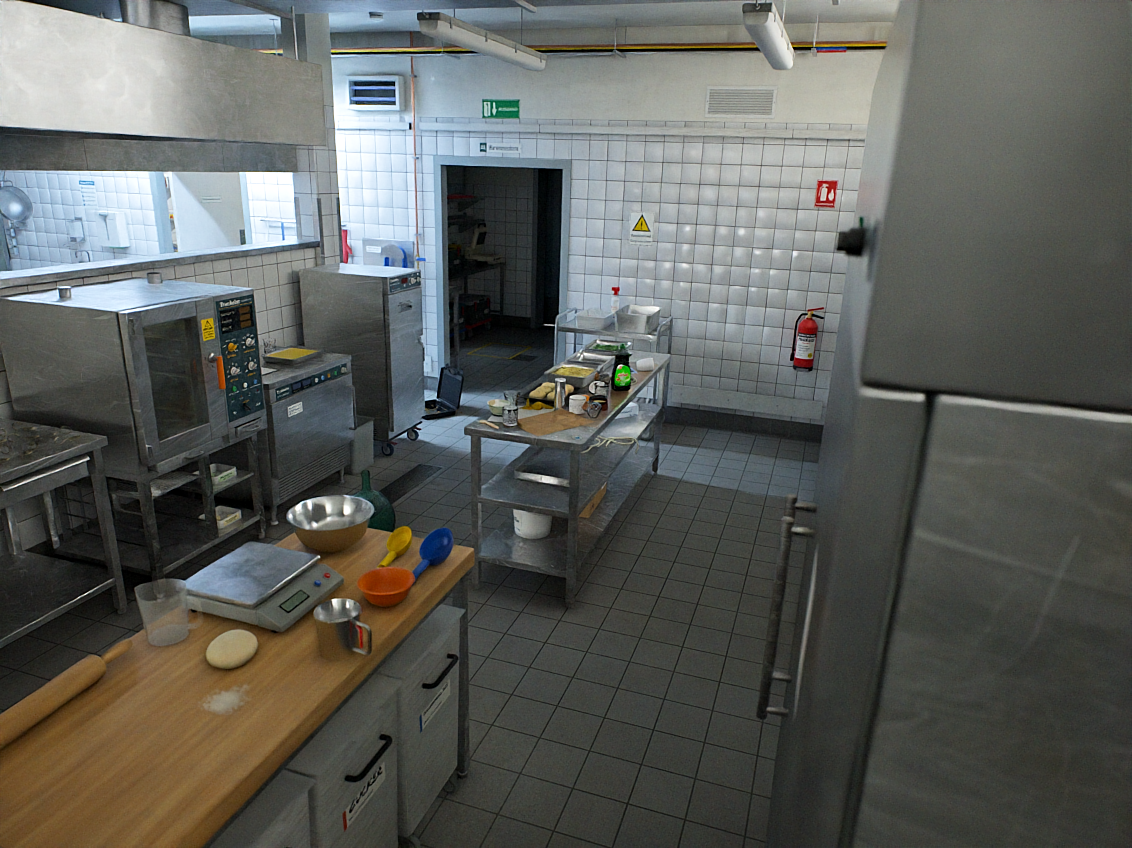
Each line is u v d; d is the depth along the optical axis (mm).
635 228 6379
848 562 729
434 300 7161
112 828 1429
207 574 2144
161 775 1555
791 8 5080
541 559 3933
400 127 6728
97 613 3697
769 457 6046
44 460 3185
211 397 3850
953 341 644
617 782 2789
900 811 788
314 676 1868
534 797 2710
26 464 3115
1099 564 659
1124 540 647
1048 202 594
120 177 7882
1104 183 580
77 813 1459
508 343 9605
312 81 3610
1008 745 732
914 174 617
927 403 688
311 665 1908
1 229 8594
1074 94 570
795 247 6033
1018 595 688
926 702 745
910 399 669
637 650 3559
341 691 1862
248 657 1899
